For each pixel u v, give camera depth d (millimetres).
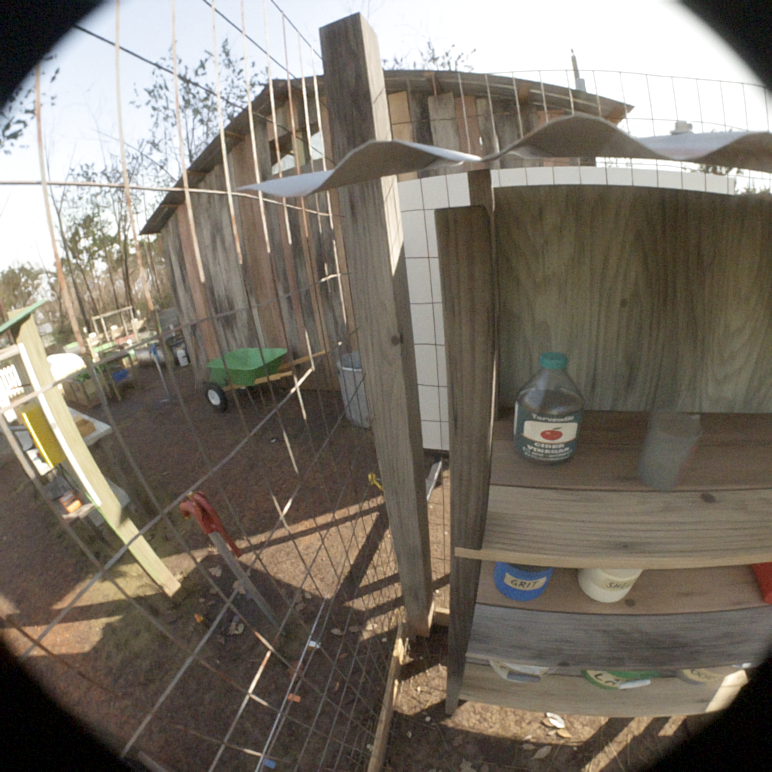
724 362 414
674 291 417
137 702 694
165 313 5623
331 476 2247
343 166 102
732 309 377
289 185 125
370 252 530
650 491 339
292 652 1034
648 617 413
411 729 719
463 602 376
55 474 1142
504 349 579
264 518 1863
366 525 1765
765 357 371
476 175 419
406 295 609
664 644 351
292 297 3416
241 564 1504
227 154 3089
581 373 540
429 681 892
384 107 467
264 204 3066
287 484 2191
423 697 827
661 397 491
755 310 356
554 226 460
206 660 952
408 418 644
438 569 1417
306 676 932
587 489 374
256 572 1455
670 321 438
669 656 326
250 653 1013
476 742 645
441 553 1511
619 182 534
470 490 288
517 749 590
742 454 330
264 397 3811
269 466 2419
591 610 473
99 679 732
